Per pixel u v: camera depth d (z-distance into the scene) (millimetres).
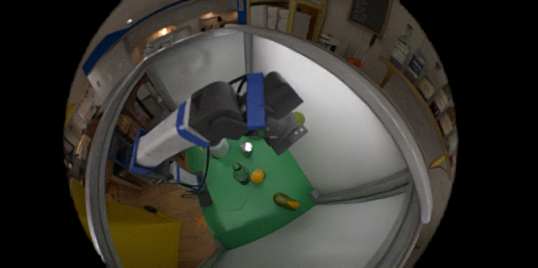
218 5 1310
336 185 384
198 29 1825
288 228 415
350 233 152
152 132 147
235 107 137
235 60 592
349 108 238
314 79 304
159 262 415
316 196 515
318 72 276
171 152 168
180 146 163
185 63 454
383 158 178
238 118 145
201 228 1000
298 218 478
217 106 124
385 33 175
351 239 132
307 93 361
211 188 556
